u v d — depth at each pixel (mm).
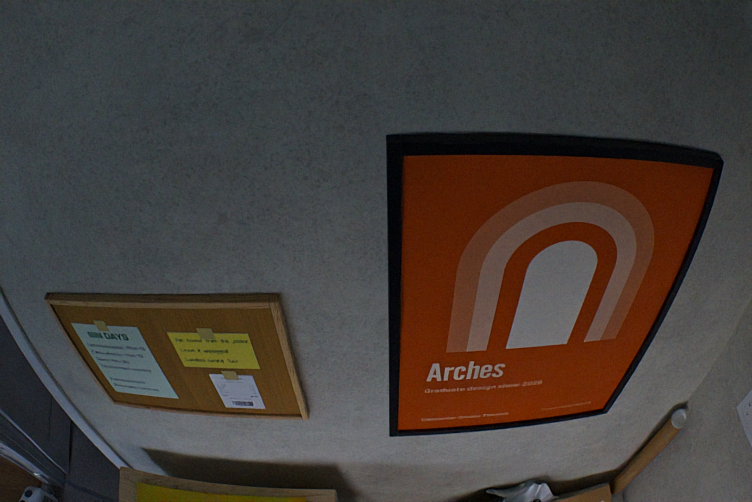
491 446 1021
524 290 658
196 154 521
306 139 514
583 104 483
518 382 816
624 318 711
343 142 518
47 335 760
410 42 443
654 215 570
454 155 516
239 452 1032
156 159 522
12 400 1535
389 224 568
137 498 915
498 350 749
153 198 559
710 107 461
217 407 865
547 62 452
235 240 607
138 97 466
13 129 455
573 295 669
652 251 614
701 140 499
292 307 691
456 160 520
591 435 1035
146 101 470
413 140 501
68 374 851
